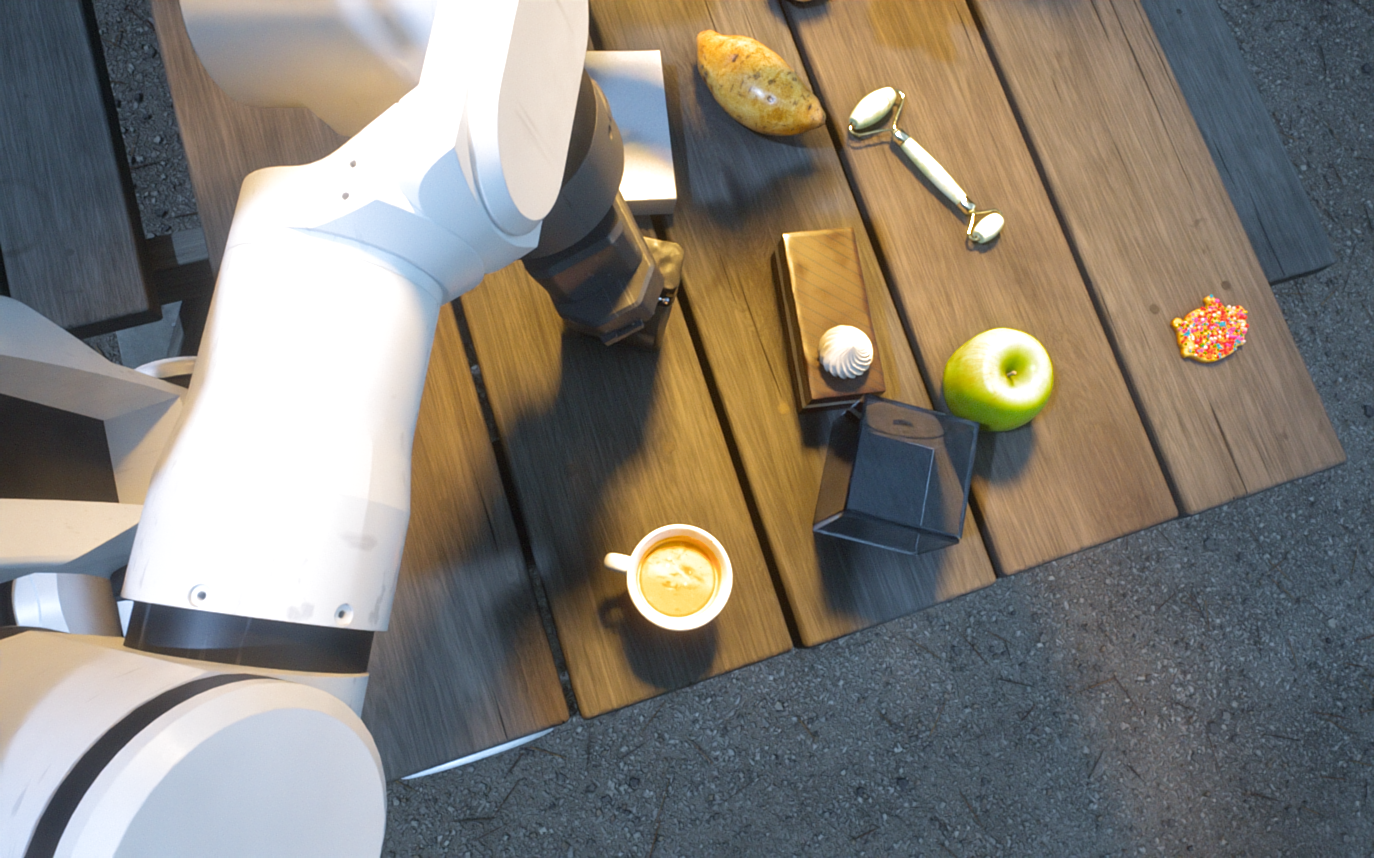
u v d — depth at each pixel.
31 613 0.938
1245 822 1.411
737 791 1.322
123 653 0.233
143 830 0.183
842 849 1.324
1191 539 1.500
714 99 0.710
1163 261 0.733
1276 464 0.707
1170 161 0.754
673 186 0.664
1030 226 0.723
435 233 0.275
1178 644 1.459
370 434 0.267
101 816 0.179
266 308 0.260
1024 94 0.749
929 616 1.411
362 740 0.228
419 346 0.286
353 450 0.262
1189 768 1.417
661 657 0.615
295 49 0.300
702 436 0.651
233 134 0.653
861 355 0.612
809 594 0.637
